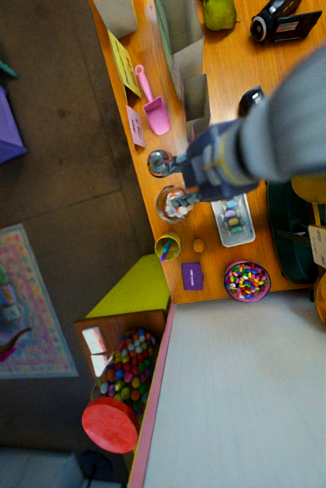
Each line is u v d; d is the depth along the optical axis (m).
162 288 0.816
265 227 0.491
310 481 0.199
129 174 1.471
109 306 0.777
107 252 1.646
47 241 1.759
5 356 1.708
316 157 0.098
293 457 0.219
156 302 0.705
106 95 1.394
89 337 0.671
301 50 0.408
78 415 2.129
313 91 0.090
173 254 0.511
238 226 0.491
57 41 1.394
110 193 1.535
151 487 0.225
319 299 0.361
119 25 0.446
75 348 1.943
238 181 0.177
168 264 0.568
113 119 1.416
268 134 0.133
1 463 2.338
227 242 0.517
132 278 1.058
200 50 0.338
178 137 0.494
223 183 0.188
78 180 1.573
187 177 0.212
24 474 2.163
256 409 0.276
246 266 0.459
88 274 1.733
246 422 0.263
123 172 1.478
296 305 0.472
